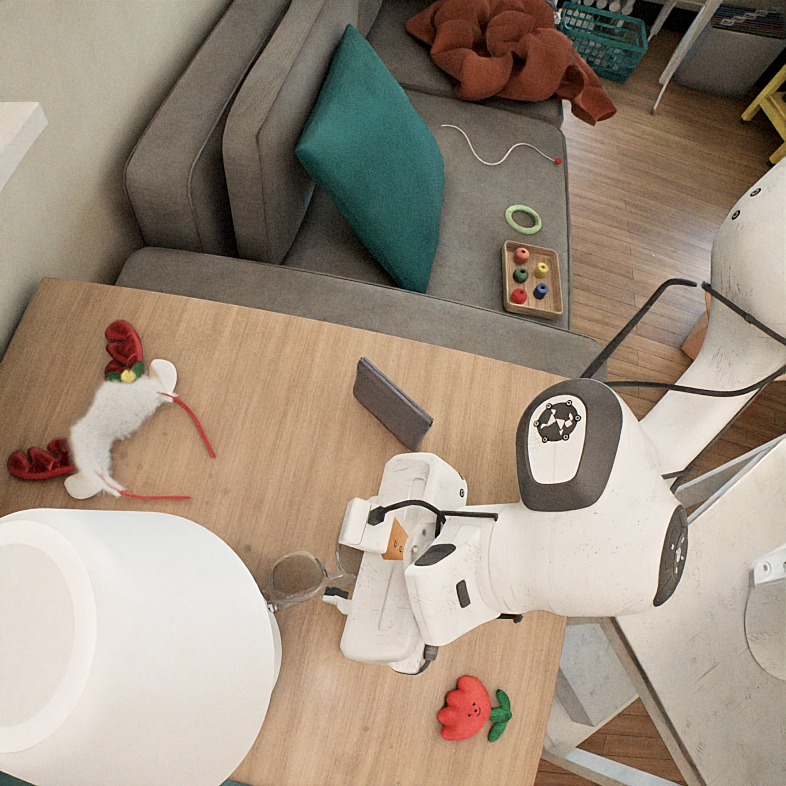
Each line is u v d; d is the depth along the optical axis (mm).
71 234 793
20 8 507
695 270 1670
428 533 480
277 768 528
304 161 774
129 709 221
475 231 1139
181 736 245
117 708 217
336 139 780
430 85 1331
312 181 1041
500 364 676
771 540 587
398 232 927
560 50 1181
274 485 625
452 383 667
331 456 637
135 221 997
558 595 354
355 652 465
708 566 579
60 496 619
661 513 317
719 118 1978
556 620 577
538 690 553
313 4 823
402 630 443
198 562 296
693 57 1924
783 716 517
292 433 645
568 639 985
